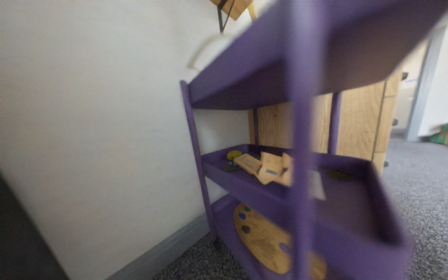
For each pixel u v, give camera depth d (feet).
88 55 0.743
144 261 1.020
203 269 1.114
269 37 0.351
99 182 0.823
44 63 0.640
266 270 0.881
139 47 0.912
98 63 0.774
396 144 4.899
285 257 0.948
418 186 2.095
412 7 0.201
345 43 0.288
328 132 1.105
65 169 0.718
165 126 1.089
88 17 0.730
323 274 0.829
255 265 0.917
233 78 0.508
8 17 0.565
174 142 1.158
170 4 1.034
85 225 0.795
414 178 2.357
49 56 0.649
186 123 1.227
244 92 0.682
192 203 1.358
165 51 1.038
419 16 0.221
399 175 2.503
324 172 0.990
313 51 0.241
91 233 0.817
